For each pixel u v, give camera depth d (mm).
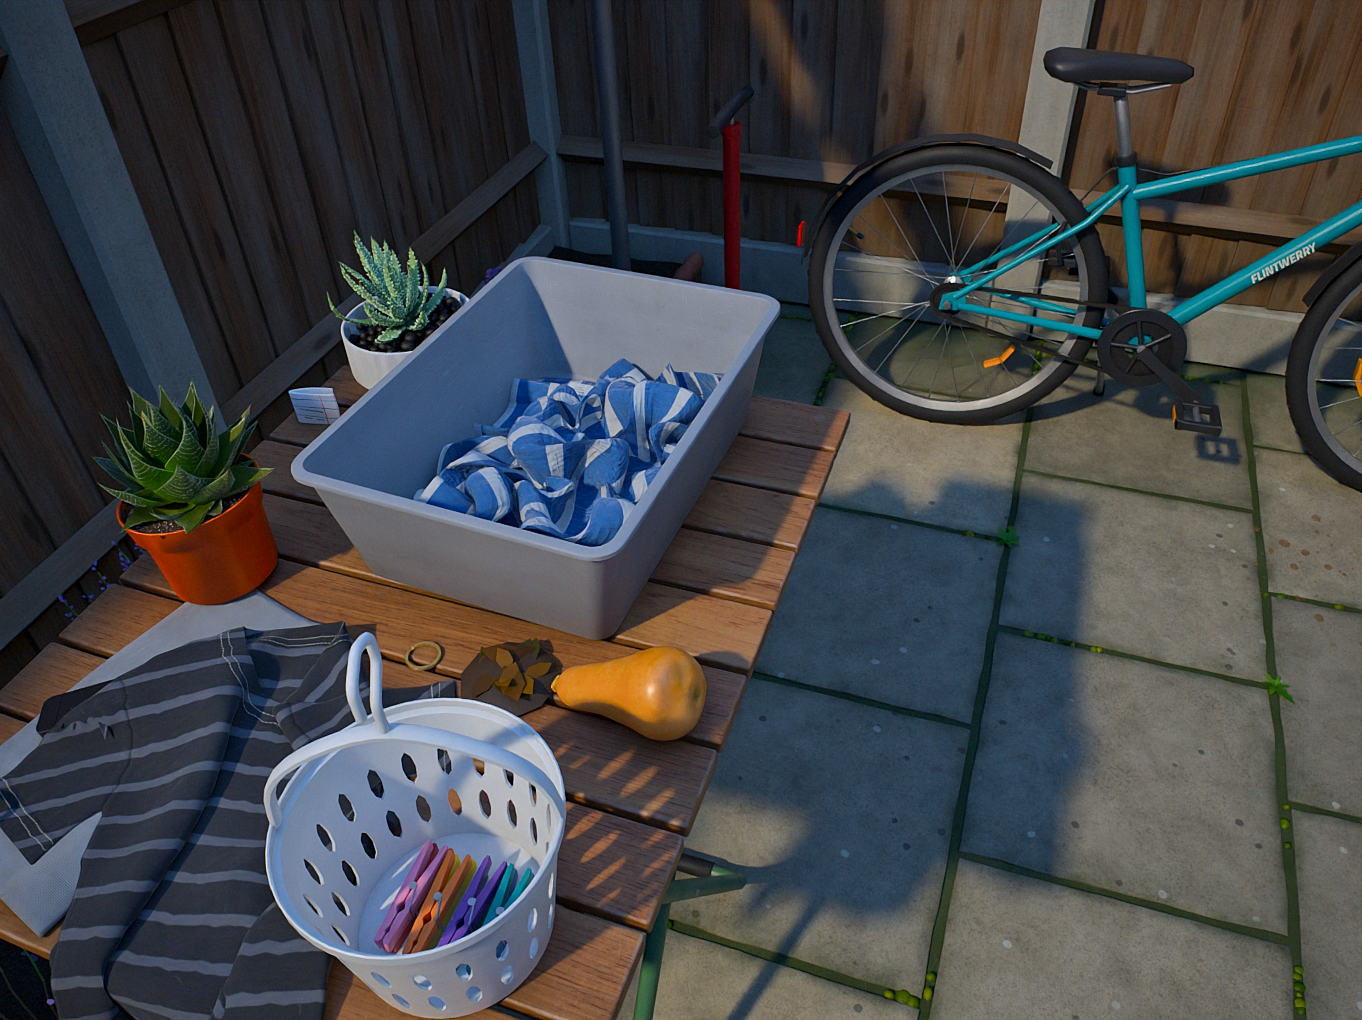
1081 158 2227
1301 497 2031
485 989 596
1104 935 1368
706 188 2586
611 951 647
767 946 1378
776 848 1489
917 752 1606
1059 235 1922
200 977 630
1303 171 2094
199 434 853
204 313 1665
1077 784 1551
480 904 648
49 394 1415
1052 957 1349
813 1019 1301
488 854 697
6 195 1293
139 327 1471
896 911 1408
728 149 2128
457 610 880
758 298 1009
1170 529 1974
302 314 1897
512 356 1090
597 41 2113
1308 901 1391
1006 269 1977
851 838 1497
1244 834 1474
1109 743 1606
